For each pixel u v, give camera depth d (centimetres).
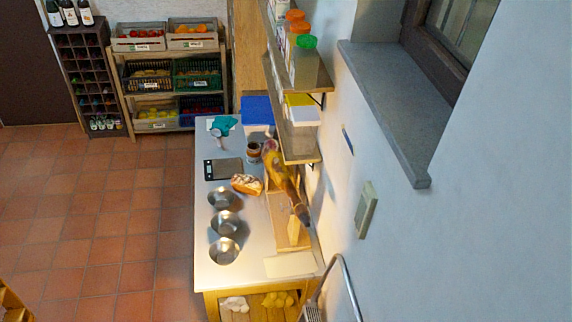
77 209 307.7
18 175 331.6
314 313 180.2
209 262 178.5
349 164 135.3
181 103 382.8
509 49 57.4
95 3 309.5
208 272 174.8
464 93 68.8
